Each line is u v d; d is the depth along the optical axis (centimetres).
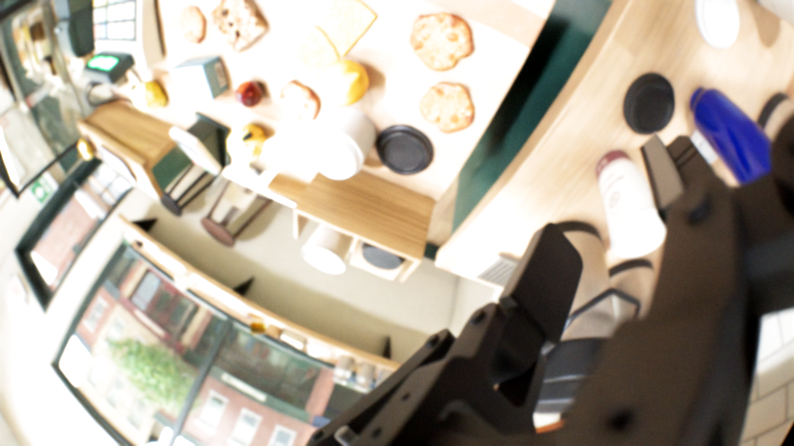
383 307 171.7
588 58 23.3
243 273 161.9
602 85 23.2
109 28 30.0
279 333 136.6
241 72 38.9
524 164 35.8
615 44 19.1
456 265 59.6
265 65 36.9
